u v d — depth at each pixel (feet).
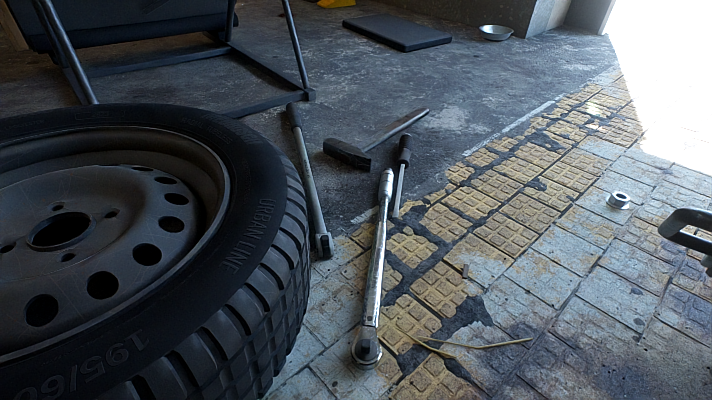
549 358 1.713
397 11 6.866
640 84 4.364
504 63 4.846
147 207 1.571
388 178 2.614
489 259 2.174
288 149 3.042
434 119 3.561
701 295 2.026
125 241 1.420
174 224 2.317
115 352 0.988
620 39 5.804
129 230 1.461
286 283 1.343
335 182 2.727
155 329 1.042
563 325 1.849
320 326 1.802
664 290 2.049
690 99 4.067
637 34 6.022
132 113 2.054
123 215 1.645
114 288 1.938
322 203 2.519
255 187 1.560
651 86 4.339
